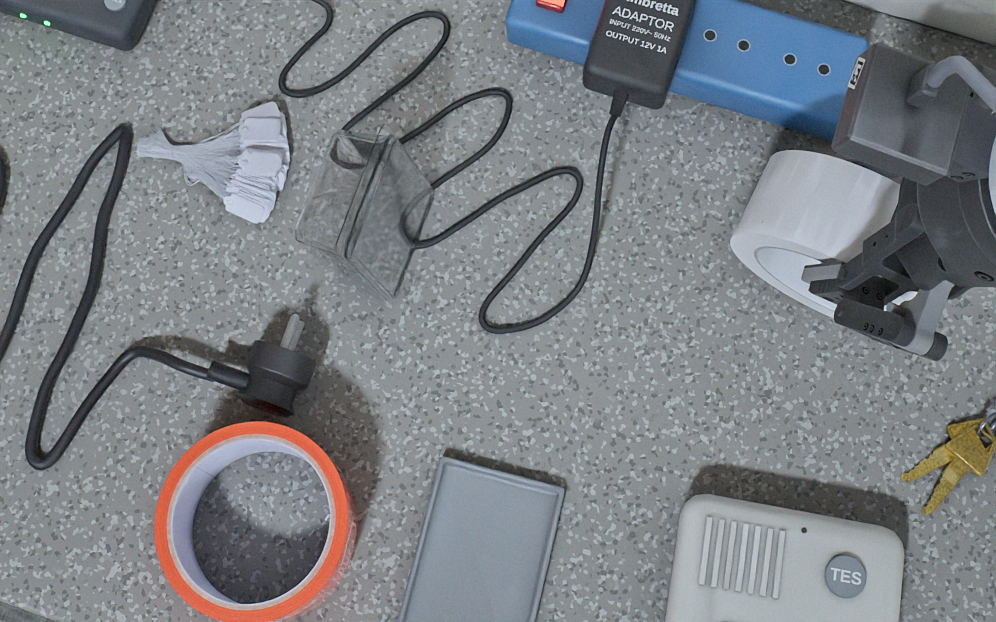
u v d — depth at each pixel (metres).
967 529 0.841
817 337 0.878
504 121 0.921
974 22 0.922
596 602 0.830
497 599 0.828
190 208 0.908
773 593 0.799
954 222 0.669
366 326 0.883
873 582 0.802
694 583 0.803
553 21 0.906
